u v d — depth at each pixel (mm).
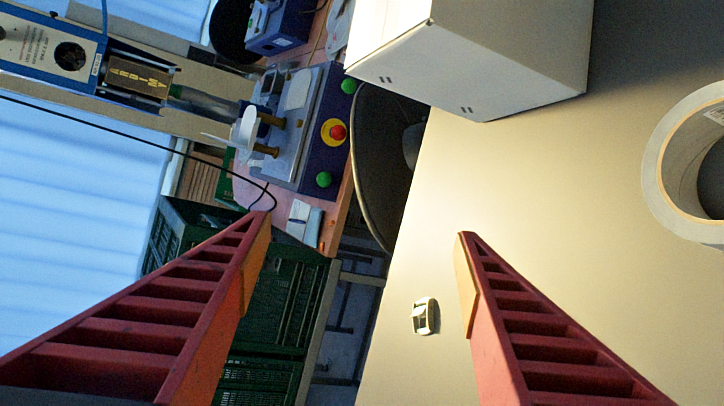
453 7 430
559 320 109
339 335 2739
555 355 102
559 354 101
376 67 521
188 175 3779
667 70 433
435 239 660
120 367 86
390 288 725
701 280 373
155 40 3341
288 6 1827
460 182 642
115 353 87
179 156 3736
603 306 437
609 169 461
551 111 537
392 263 734
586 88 504
